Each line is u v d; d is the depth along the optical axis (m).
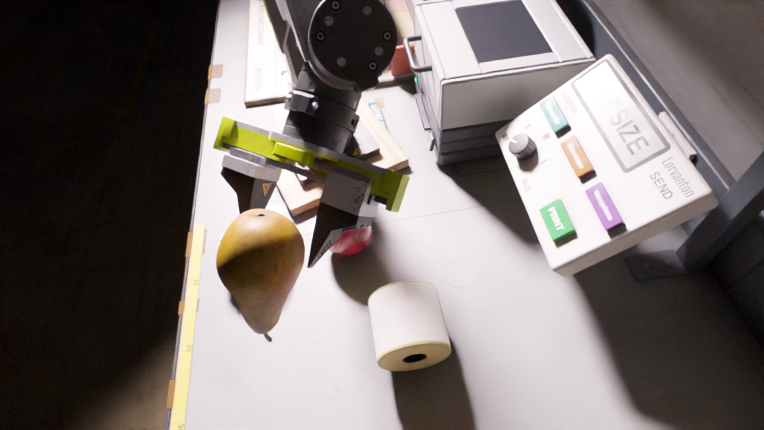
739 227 0.550
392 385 0.567
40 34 2.699
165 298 1.623
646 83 0.700
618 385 0.550
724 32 0.589
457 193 0.735
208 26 2.636
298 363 0.590
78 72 2.452
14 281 1.705
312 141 0.382
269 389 0.573
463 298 0.628
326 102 0.375
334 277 0.660
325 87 0.378
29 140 2.158
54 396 1.445
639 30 0.755
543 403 0.544
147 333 1.550
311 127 0.381
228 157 0.413
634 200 0.487
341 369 0.582
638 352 0.571
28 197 1.947
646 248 0.656
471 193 0.733
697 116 0.658
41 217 1.878
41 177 2.011
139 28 2.669
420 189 0.745
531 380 0.560
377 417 0.546
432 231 0.696
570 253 0.516
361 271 0.663
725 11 0.583
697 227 0.594
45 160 2.073
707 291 0.612
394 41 0.327
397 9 1.037
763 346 0.559
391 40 0.327
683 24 0.657
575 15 0.876
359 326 0.614
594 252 0.502
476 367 0.573
